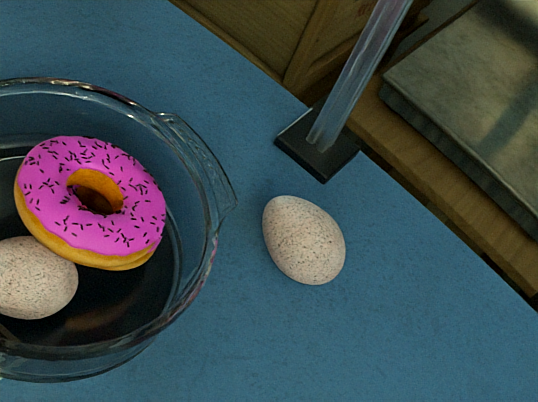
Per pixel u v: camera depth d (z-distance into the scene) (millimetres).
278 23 1402
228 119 770
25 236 617
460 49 1391
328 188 749
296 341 671
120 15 817
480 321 708
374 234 733
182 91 778
